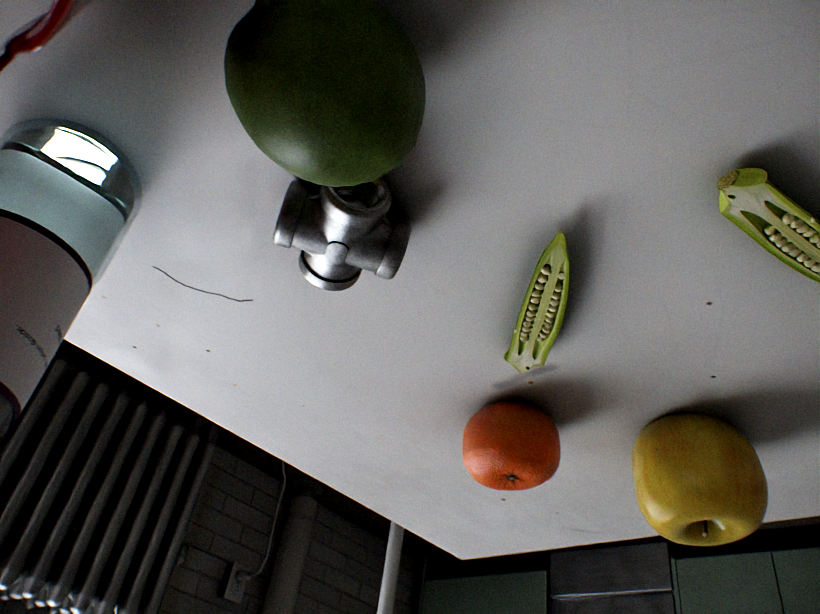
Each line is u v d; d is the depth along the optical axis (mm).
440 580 2841
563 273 311
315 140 207
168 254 357
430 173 290
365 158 217
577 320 356
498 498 551
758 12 219
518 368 377
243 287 371
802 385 375
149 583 1798
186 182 314
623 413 423
